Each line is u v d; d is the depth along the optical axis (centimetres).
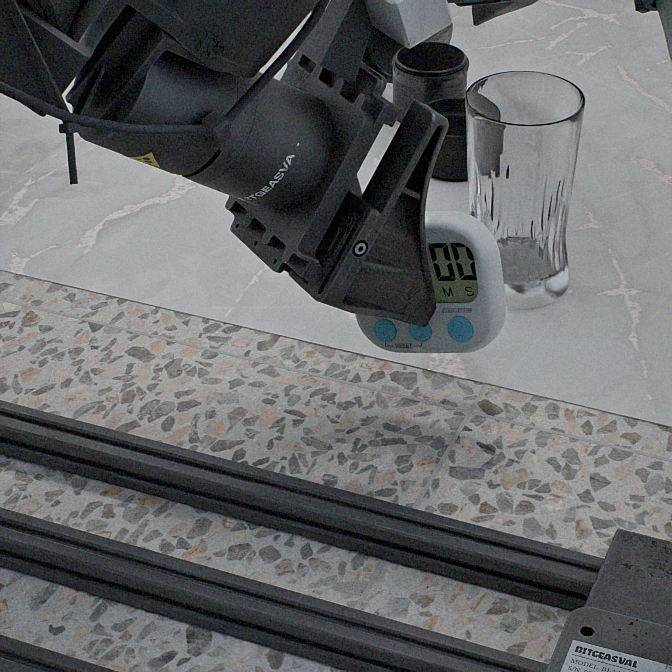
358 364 93.4
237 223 81.7
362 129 75.5
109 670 72.1
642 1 66.4
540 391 91.0
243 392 91.5
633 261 101.5
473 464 86.2
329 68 76.3
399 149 76.8
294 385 91.9
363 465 86.3
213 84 72.5
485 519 82.8
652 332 95.4
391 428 88.7
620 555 76.7
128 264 101.9
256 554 80.9
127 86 70.5
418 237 80.2
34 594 78.9
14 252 103.2
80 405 90.7
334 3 76.0
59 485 85.3
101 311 98.0
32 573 79.6
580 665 69.8
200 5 68.5
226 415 89.8
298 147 75.5
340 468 86.1
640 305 97.7
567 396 90.7
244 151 74.0
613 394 90.7
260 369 93.2
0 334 96.2
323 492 81.4
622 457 86.5
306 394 91.2
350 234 77.1
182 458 83.8
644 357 93.5
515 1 107.7
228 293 99.2
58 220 106.2
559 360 93.3
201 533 82.2
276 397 91.1
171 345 95.1
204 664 75.1
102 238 104.4
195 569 77.1
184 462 83.9
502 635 76.3
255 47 69.7
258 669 74.8
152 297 99.0
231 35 68.9
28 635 76.7
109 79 71.5
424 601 78.2
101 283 100.2
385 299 81.6
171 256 102.6
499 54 124.8
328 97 77.8
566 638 71.1
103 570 77.4
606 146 113.2
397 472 85.8
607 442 87.6
